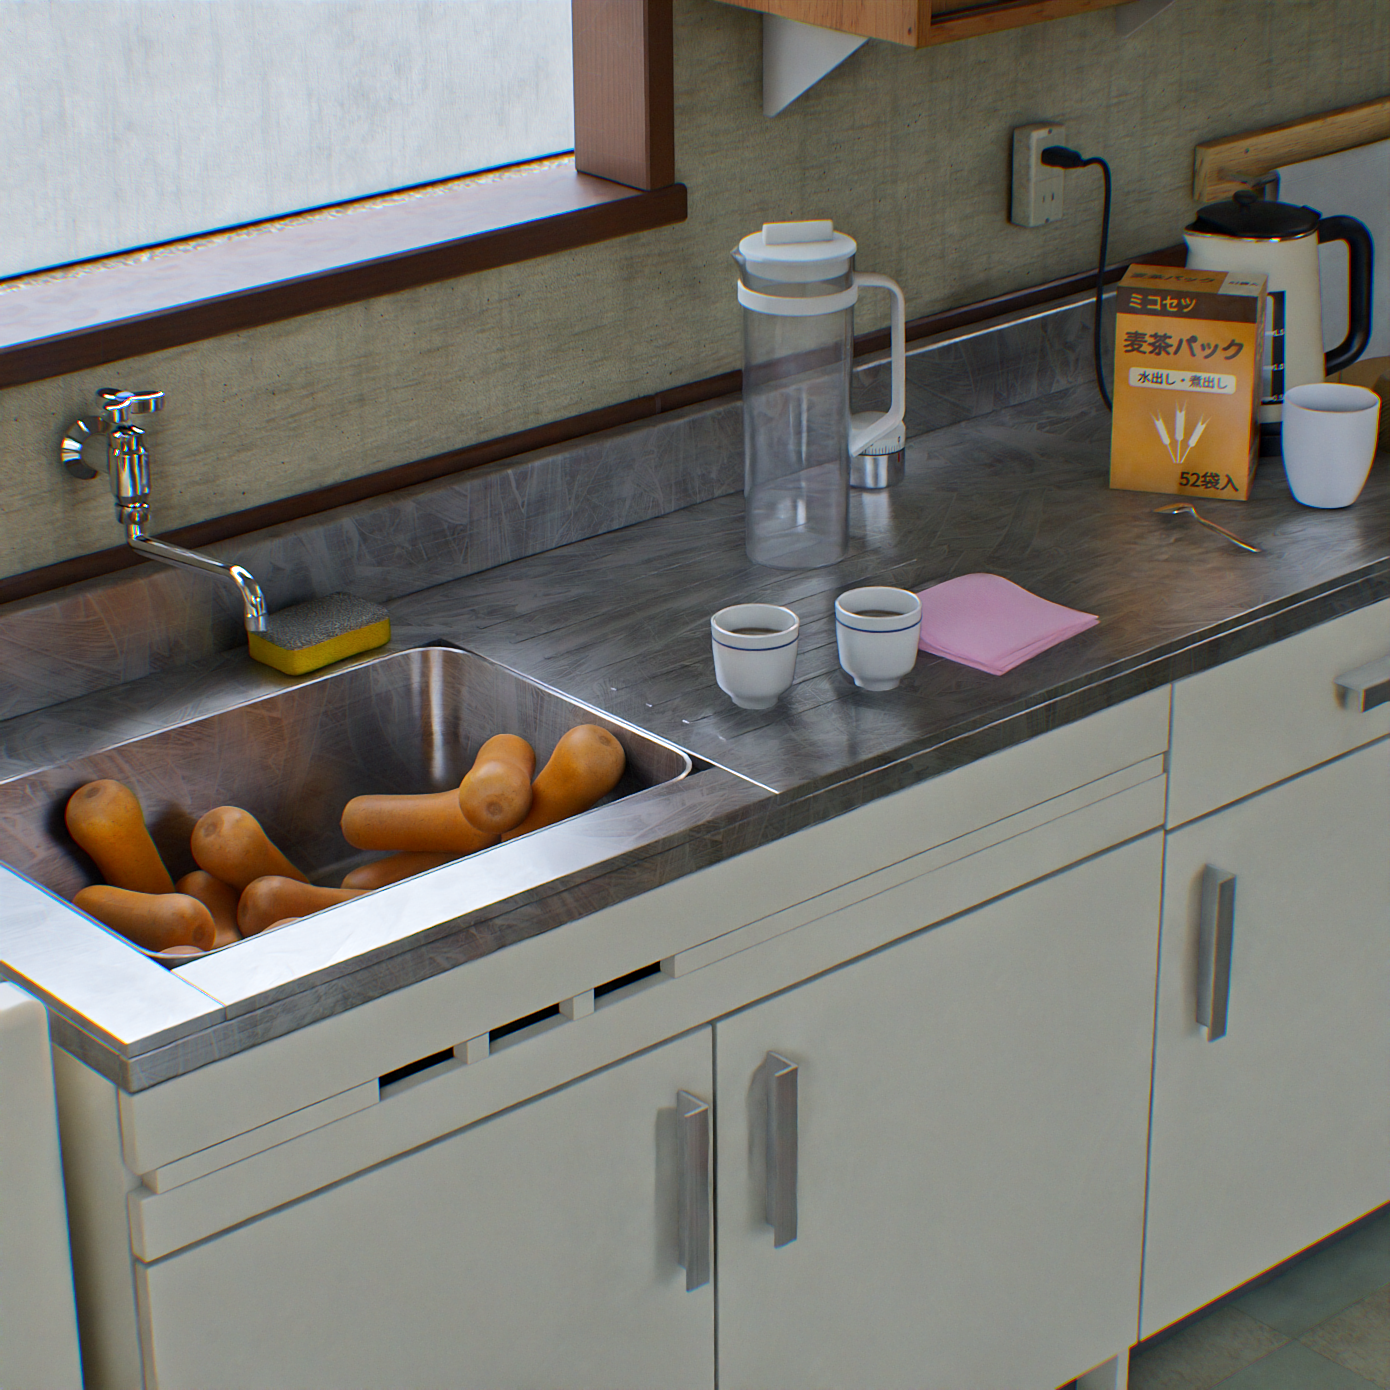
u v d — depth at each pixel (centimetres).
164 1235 238.8
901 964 283.0
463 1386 263.3
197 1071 236.4
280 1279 247.3
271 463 295.7
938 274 343.5
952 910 285.3
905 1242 294.4
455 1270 259.0
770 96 318.3
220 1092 238.3
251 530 295.4
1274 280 331.1
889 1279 294.5
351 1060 245.6
